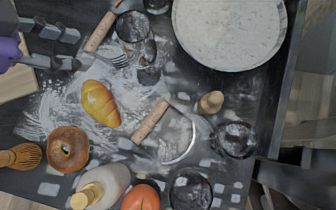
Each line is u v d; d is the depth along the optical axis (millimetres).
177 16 455
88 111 449
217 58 441
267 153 386
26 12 531
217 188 460
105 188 341
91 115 453
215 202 455
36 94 493
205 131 483
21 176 459
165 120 486
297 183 316
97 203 336
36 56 216
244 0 475
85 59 270
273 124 395
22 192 453
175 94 498
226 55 440
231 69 427
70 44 517
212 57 441
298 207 762
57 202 450
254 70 512
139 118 486
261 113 468
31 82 484
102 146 473
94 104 441
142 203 376
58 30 257
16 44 191
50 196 452
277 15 459
